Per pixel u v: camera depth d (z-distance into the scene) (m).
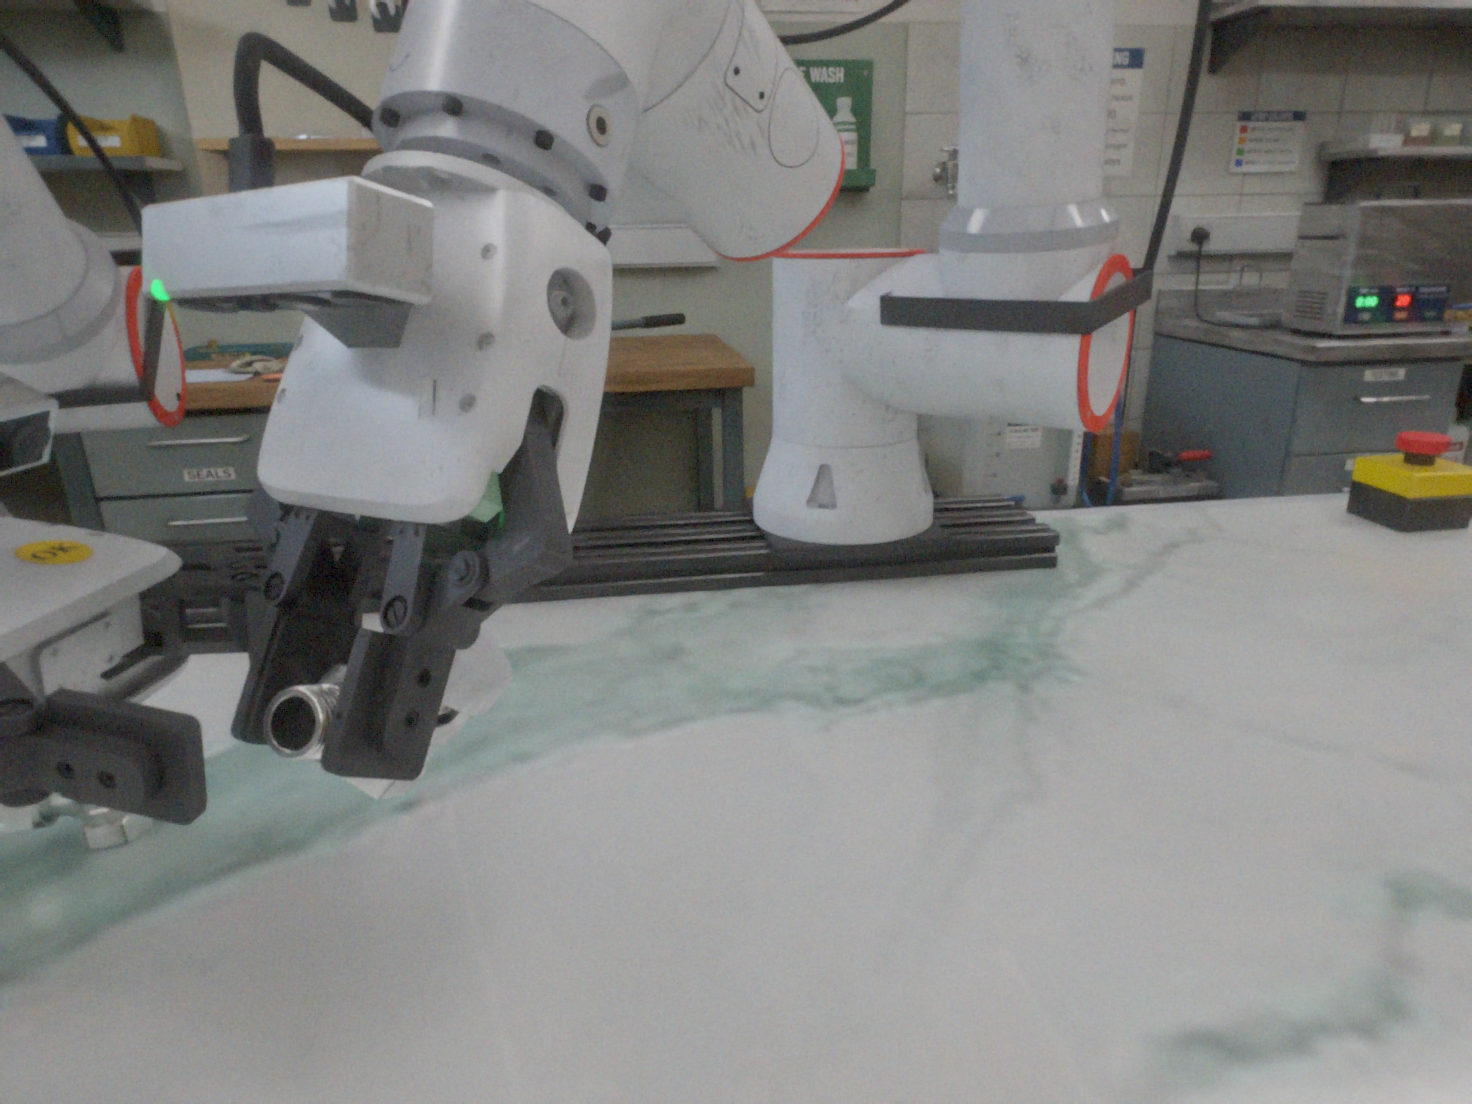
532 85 0.273
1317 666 0.591
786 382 0.719
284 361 2.048
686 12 0.323
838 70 2.276
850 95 2.299
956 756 0.499
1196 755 0.496
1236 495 2.321
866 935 0.375
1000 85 0.562
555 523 0.256
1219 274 2.596
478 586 0.256
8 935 0.383
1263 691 0.562
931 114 2.344
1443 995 0.342
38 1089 0.314
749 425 2.539
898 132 2.352
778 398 0.734
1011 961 0.361
